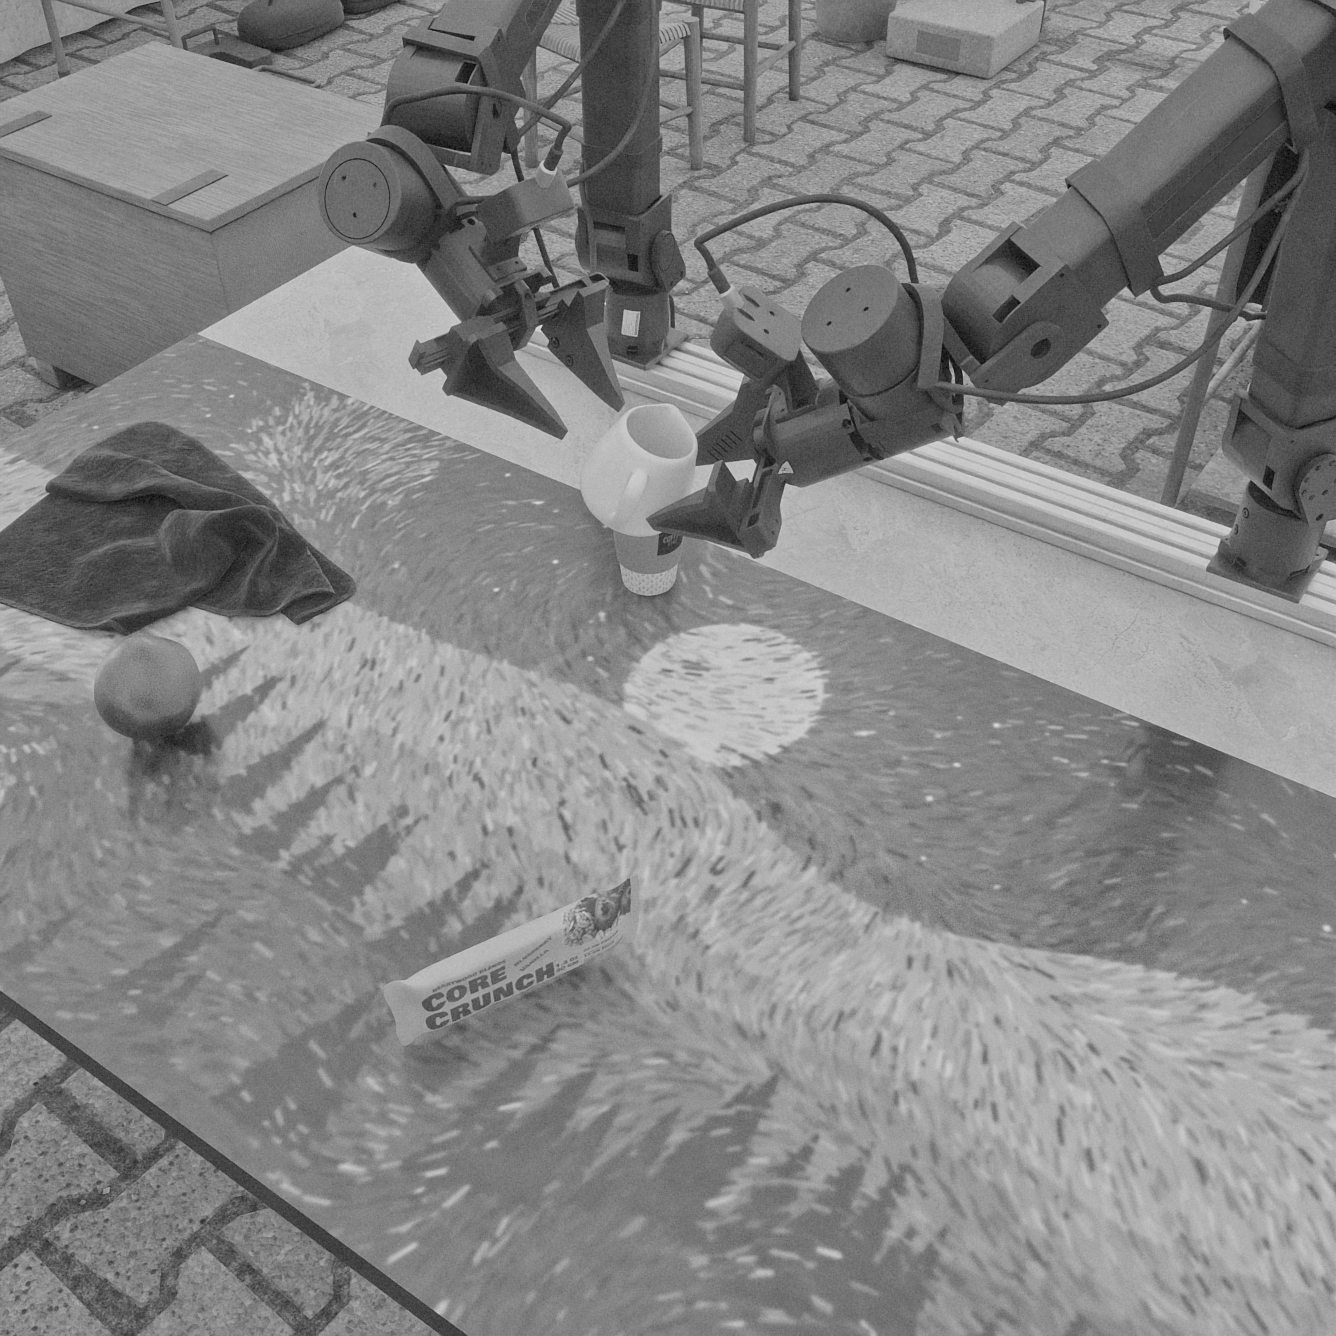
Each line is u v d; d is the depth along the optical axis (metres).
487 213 0.929
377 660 1.109
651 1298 0.754
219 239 2.242
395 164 0.916
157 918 0.935
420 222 0.947
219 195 2.262
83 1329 1.488
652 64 1.063
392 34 4.069
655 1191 0.796
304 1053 0.862
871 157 3.451
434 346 0.953
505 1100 0.838
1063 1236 0.775
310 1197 0.797
